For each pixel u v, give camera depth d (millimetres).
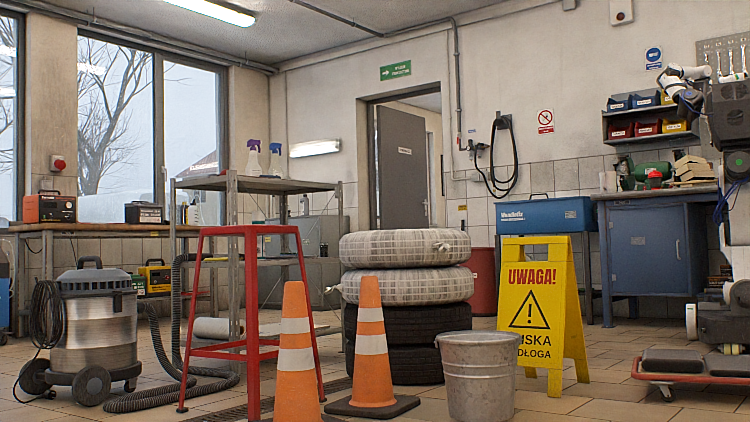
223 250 6686
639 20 4986
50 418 2320
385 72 6381
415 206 7218
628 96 5011
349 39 6543
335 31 6294
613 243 4382
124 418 2288
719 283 4199
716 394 2389
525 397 2428
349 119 6636
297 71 7085
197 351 2343
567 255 2523
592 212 4718
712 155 4659
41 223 4713
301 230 6369
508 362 2109
